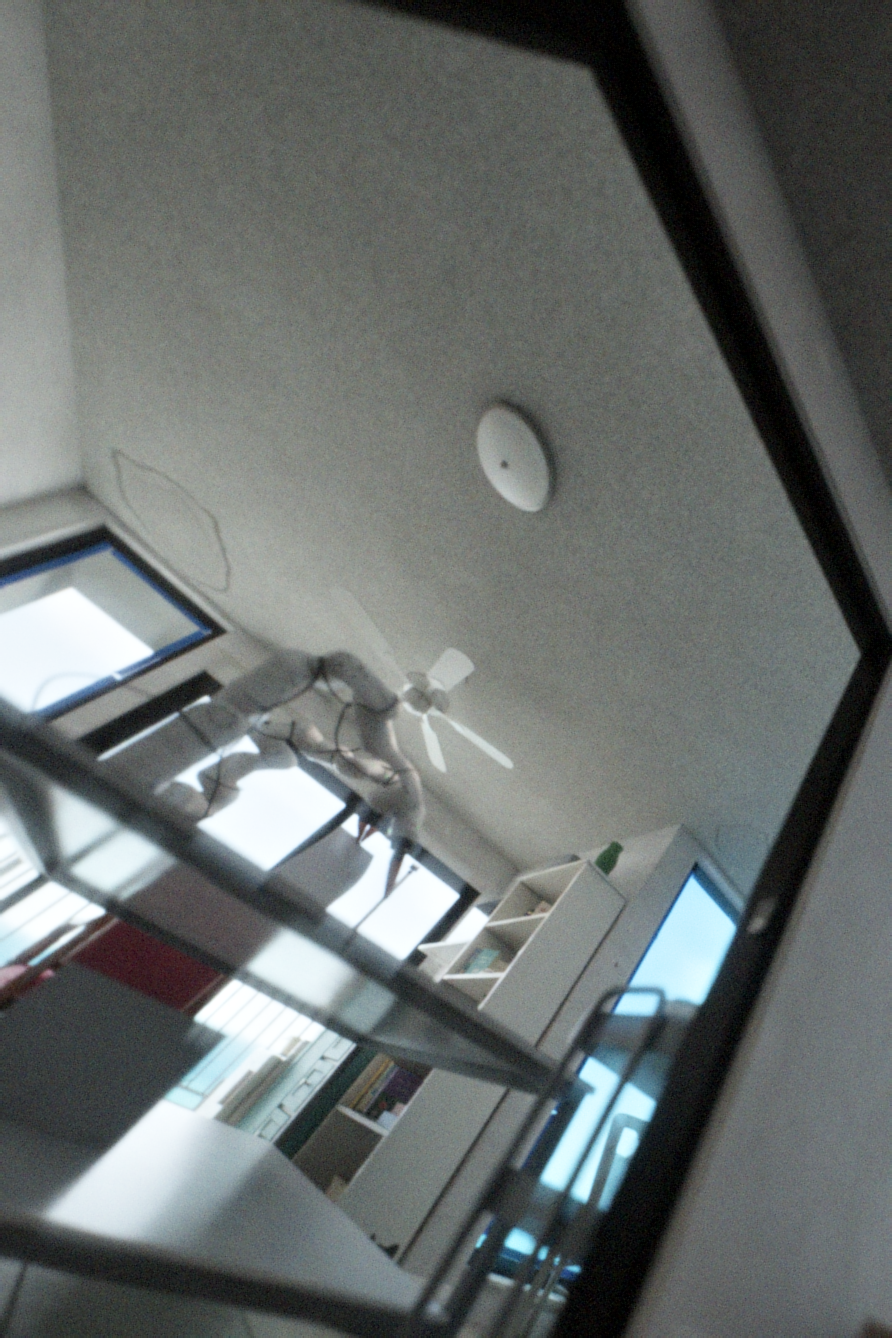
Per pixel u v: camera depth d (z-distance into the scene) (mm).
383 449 2001
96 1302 1003
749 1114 747
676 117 922
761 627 2000
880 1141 1037
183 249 1725
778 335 1097
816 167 1152
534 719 2863
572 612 2253
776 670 2115
